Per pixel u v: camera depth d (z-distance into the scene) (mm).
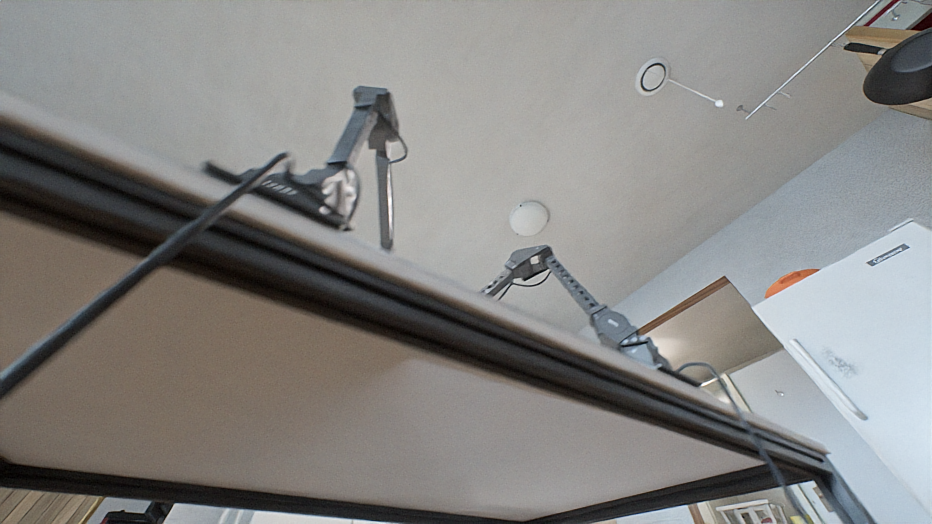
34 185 222
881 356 1007
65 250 324
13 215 239
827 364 1106
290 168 319
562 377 416
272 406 589
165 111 1727
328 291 299
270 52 1540
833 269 1191
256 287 294
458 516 1355
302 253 309
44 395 557
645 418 512
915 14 1311
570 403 581
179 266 276
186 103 1699
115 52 1540
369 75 1608
